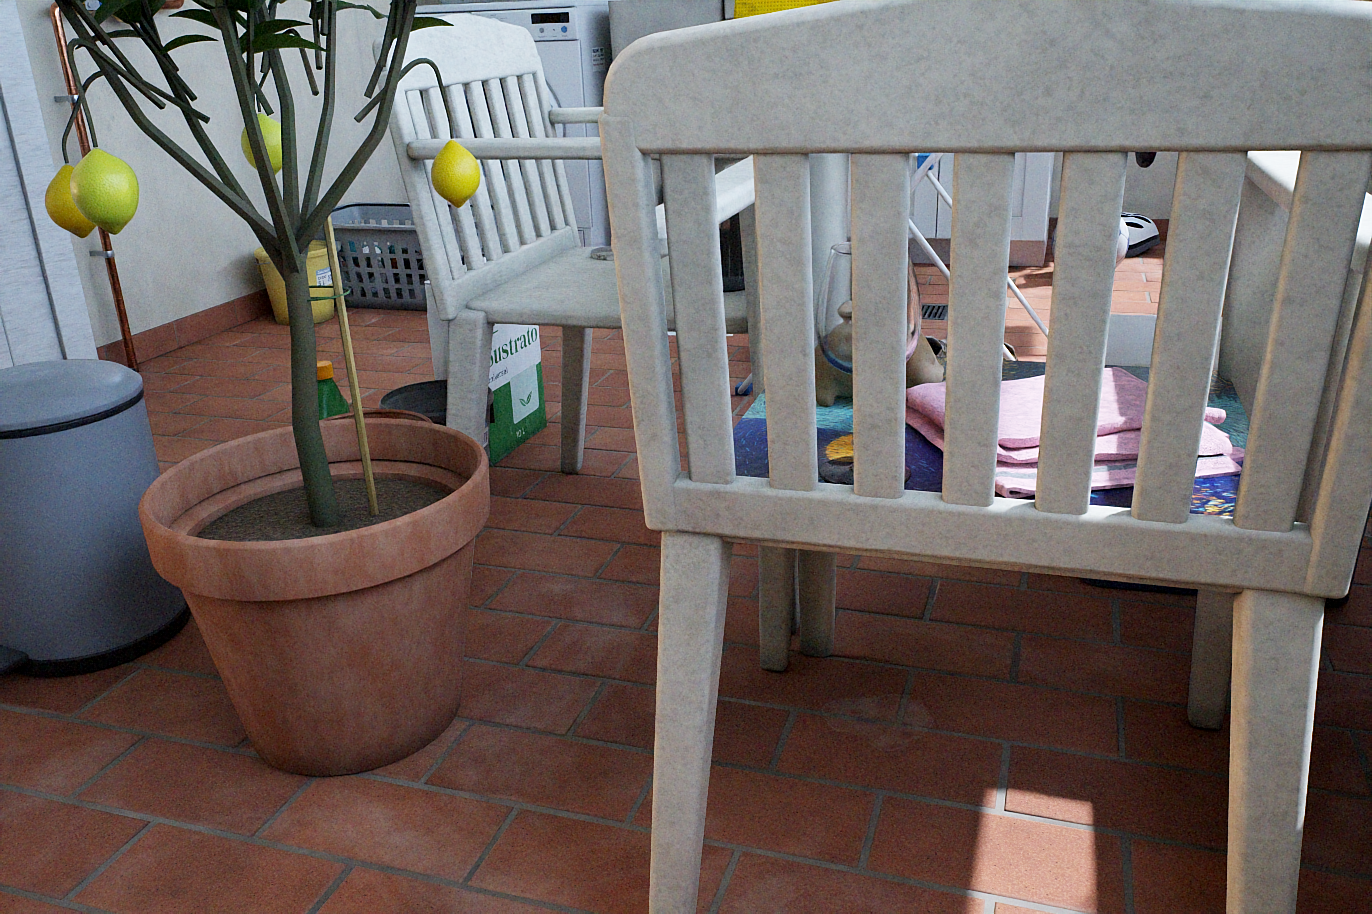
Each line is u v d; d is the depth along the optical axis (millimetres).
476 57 1681
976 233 714
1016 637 1531
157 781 1305
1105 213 686
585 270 1769
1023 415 992
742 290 1602
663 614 924
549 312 1543
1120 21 629
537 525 1922
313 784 1288
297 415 1265
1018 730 1333
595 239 3975
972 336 748
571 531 1894
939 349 2695
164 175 2999
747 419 1092
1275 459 730
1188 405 729
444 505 1209
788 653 1467
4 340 2418
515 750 1333
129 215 1010
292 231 1162
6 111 2352
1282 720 796
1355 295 1082
